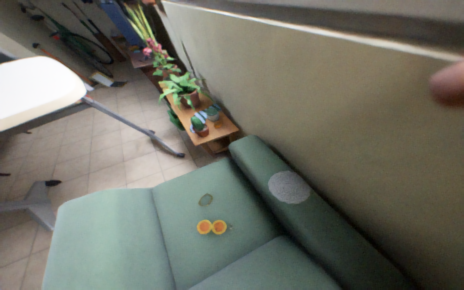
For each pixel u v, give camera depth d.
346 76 0.159
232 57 0.356
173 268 0.354
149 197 0.469
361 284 0.214
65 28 1.731
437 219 0.166
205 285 0.303
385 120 0.152
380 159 0.182
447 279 0.203
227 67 0.417
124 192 0.383
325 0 0.149
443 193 0.146
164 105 1.478
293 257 0.274
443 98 0.076
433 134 0.126
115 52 2.257
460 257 0.170
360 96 0.159
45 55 1.421
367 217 0.275
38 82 0.368
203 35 0.428
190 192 0.463
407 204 0.187
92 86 1.825
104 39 2.061
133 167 0.982
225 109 0.759
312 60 0.182
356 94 0.161
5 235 0.737
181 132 1.194
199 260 0.354
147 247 0.342
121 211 0.336
